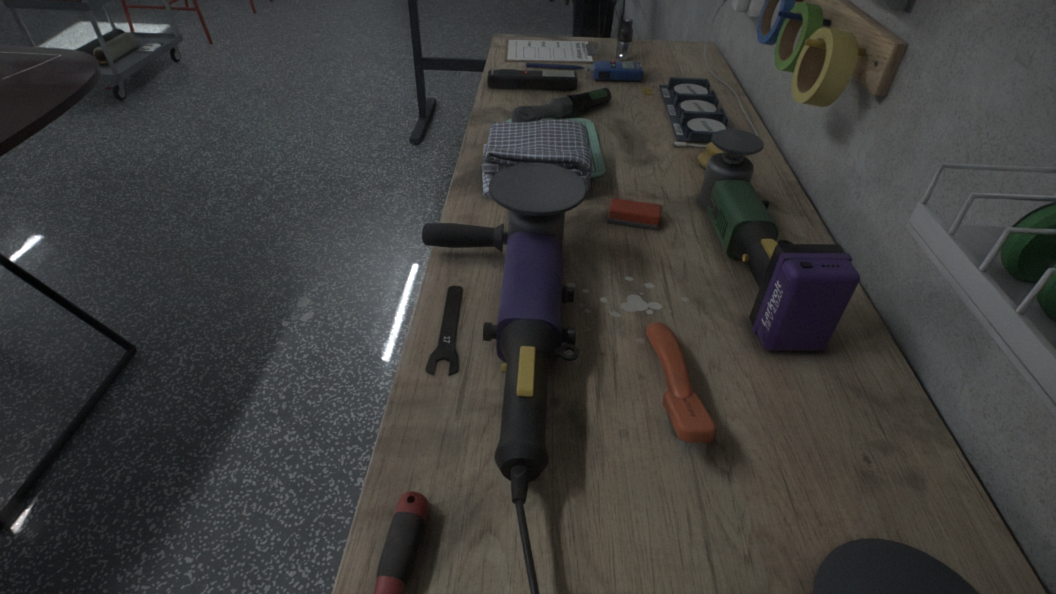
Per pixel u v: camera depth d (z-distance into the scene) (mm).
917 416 639
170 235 2392
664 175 1032
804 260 645
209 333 1971
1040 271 475
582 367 682
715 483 571
